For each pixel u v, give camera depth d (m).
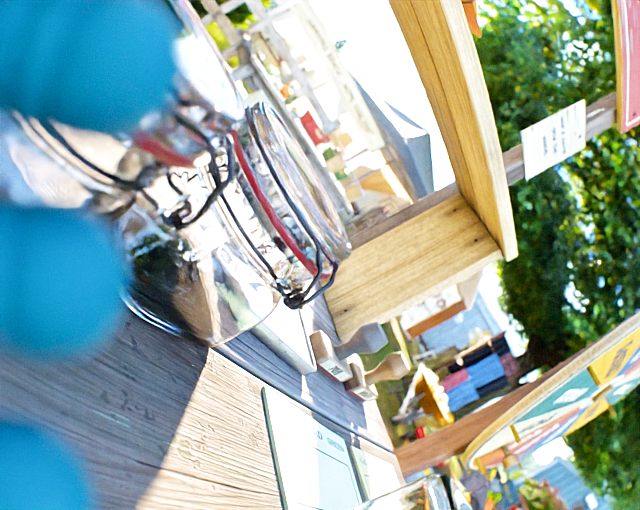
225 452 0.203
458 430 0.883
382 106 8.748
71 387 0.135
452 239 0.570
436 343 19.419
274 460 0.244
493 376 7.204
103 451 0.132
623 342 0.570
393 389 5.873
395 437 4.840
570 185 6.611
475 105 0.351
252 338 0.314
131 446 0.147
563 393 0.645
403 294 0.558
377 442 0.478
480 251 0.540
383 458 0.463
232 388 0.248
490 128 0.372
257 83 3.035
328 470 0.299
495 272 11.280
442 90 0.417
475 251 0.543
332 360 0.411
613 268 5.834
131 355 0.178
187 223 0.126
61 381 0.131
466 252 0.549
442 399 5.150
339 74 3.745
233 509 0.180
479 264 0.535
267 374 0.305
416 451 0.897
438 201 0.644
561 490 12.498
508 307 9.316
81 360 0.147
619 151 4.539
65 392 0.130
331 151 4.166
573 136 0.595
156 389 0.182
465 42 0.305
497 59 7.876
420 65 0.436
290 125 3.357
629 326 0.547
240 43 3.268
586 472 7.318
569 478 12.590
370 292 0.582
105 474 0.126
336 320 0.581
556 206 7.364
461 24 0.293
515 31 6.091
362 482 0.352
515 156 0.624
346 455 0.351
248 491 0.200
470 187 0.529
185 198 0.132
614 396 0.931
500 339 7.310
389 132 7.612
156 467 0.152
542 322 7.867
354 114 4.083
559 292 7.667
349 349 0.427
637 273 5.221
